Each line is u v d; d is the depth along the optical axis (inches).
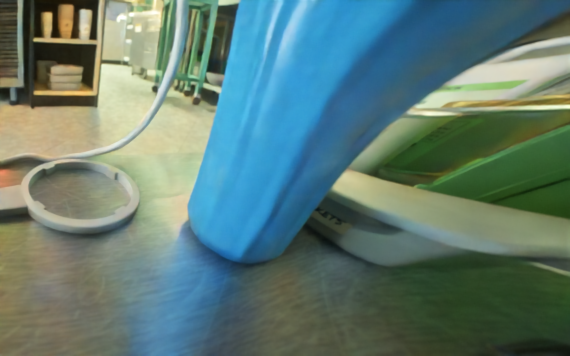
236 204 6.79
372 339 5.37
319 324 5.51
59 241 8.57
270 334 5.27
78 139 37.44
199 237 8.42
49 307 6.23
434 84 4.09
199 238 8.45
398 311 6.09
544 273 8.11
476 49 3.86
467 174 10.63
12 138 36.63
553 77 26.39
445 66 3.98
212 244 7.88
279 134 5.32
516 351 5.43
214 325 5.62
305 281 6.71
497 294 7.10
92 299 6.52
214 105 71.79
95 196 11.21
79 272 7.38
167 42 62.20
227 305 6.15
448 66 3.98
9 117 46.32
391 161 15.55
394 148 13.45
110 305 6.35
